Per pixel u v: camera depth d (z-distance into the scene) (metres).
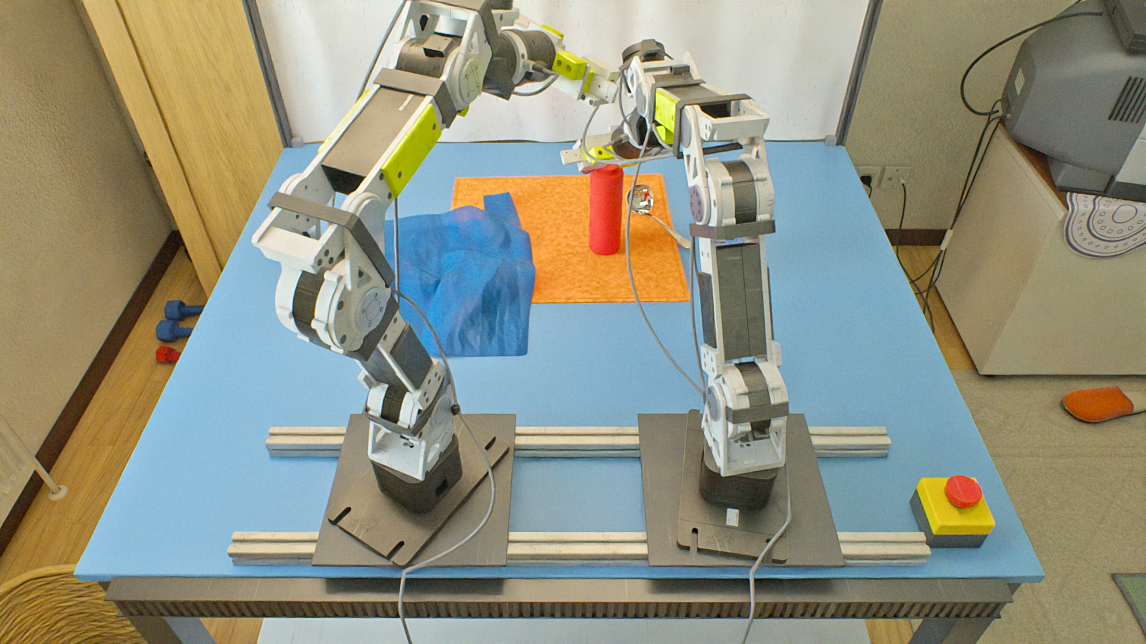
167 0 1.584
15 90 1.955
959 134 2.447
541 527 1.000
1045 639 1.716
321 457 1.082
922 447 1.086
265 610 0.953
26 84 1.995
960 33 2.228
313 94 1.612
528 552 0.941
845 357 1.211
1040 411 2.180
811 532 0.951
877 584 0.943
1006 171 2.098
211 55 1.663
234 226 1.968
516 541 0.955
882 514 1.010
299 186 0.673
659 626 1.508
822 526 0.956
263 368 1.203
